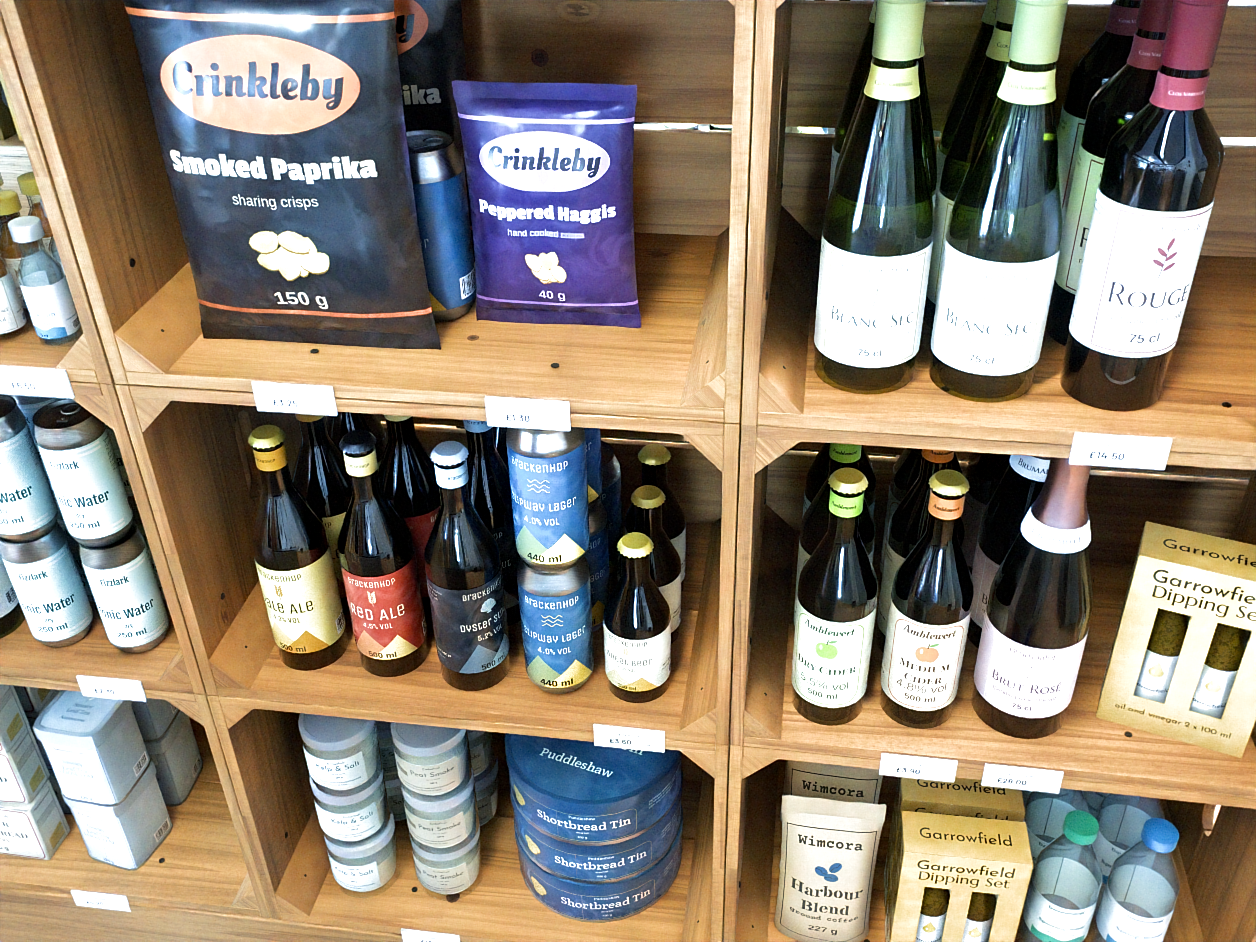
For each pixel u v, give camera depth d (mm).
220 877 1432
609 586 1233
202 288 1000
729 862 1227
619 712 1153
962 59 1068
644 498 1141
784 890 1313
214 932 1427
